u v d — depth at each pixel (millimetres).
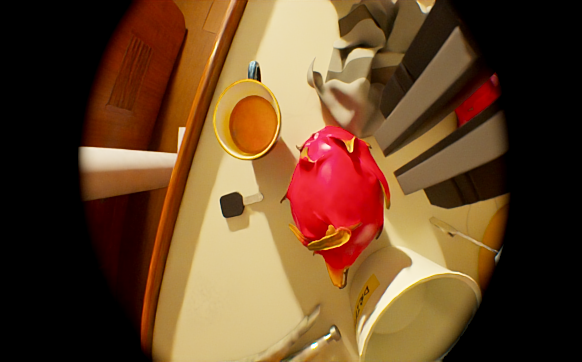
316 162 148
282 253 232
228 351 238
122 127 878
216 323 238
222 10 1086
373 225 149
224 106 188
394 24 186
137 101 919
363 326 156
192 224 236
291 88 227
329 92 211
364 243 152
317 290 232
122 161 483
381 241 227
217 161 233
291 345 218
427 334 196
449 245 224
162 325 242
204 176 234
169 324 241
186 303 239
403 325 225
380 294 157
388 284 159
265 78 228
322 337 223
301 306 233
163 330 242
